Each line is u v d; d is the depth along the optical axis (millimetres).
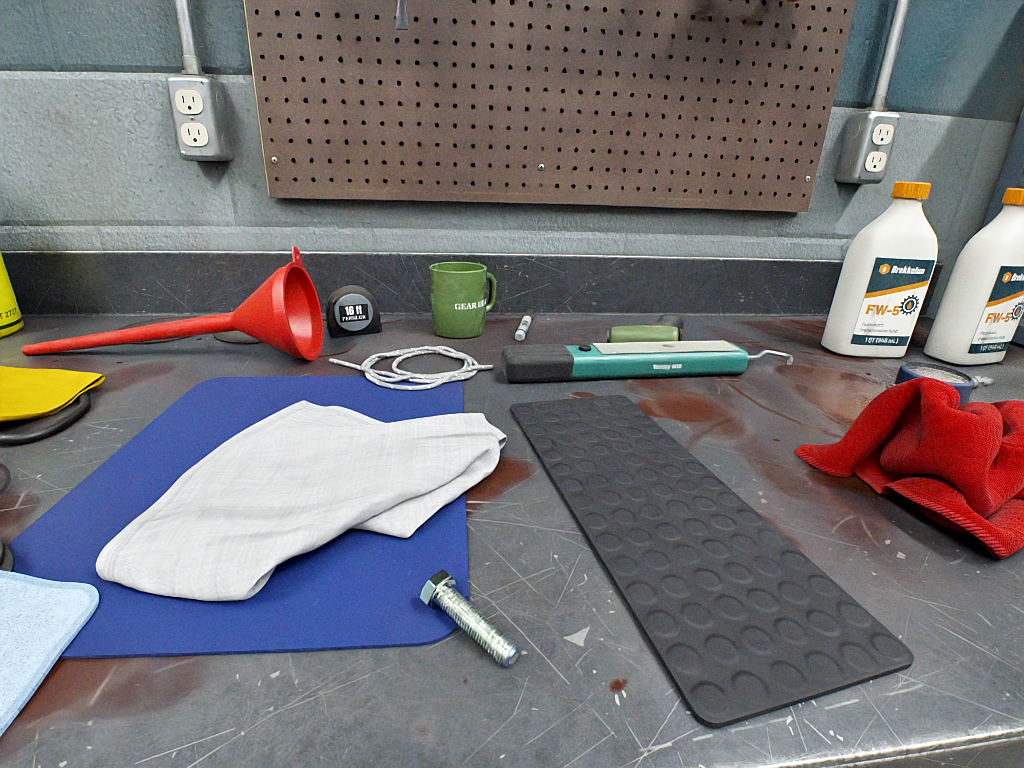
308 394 514
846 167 777
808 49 704
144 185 706
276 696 223
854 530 342
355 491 331
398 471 349
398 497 326
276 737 206
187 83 625
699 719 217
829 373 623
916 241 620
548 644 253
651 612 269
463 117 695
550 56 676
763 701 223
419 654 246
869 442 387
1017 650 252
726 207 783
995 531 305
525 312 800
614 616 271
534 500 365
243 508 316
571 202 756
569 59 680
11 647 231
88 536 309
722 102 721
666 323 692
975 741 212
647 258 819
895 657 244
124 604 262
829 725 217
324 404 494
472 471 385
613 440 442
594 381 577
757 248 839
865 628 261
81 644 238
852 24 718
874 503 372
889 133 739
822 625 262
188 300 769
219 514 305
